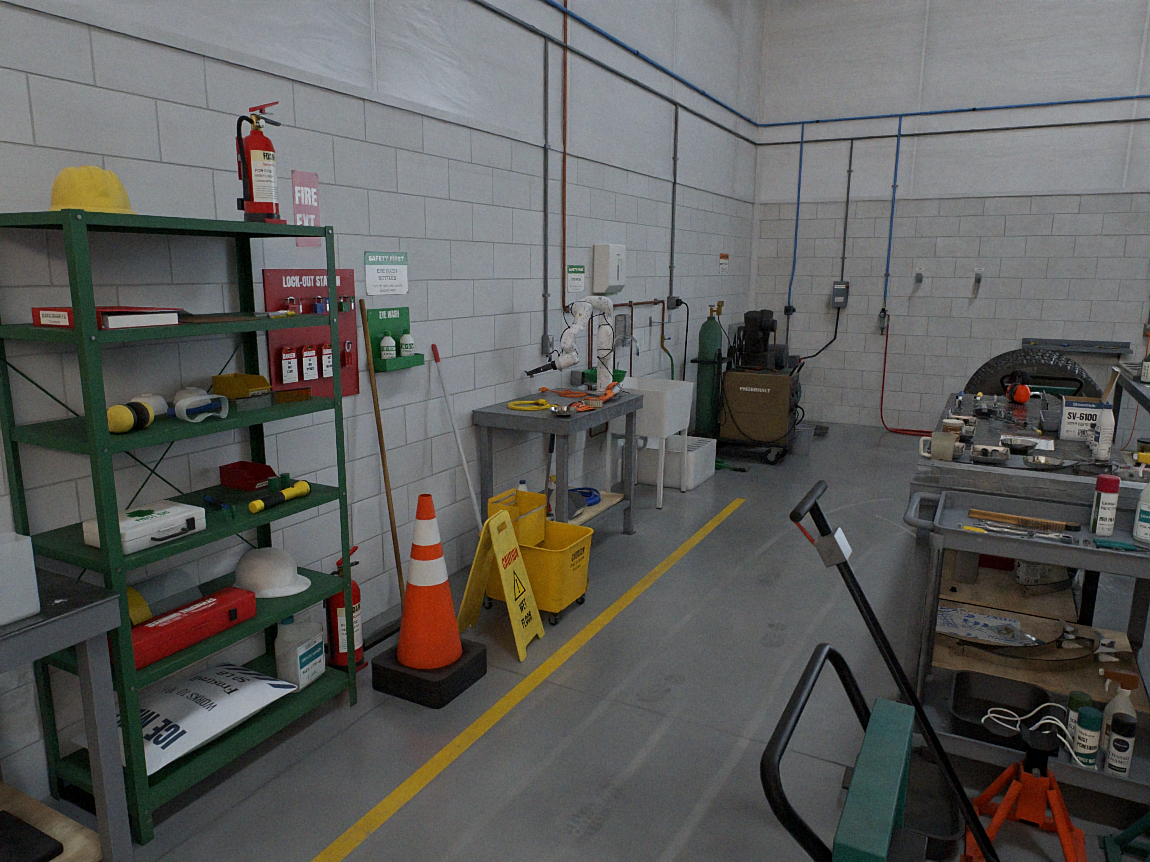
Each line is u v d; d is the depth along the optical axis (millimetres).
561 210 5149
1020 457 3414
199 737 2567
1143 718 2752
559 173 5078
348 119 3437
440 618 3189
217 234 2885
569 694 3223
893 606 4090
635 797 2599
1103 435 3343
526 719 3042
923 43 7941
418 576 3164
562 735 2940
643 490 6193
